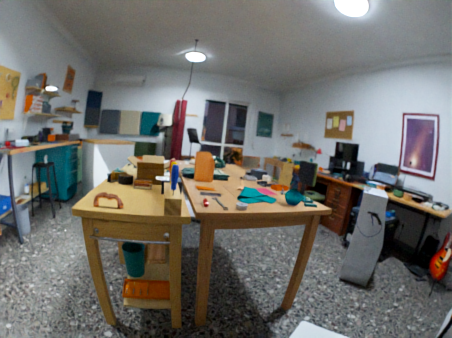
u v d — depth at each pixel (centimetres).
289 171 443.8
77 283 105.6
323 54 282.6
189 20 237.5
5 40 79.8
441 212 115.6
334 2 140.7
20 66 128.6
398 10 102.4
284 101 553.4
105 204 78.6
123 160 267.2
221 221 92.5
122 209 77.2
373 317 94.4
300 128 481.5
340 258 189.7
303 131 469.7
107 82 426.2
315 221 107.6
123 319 90.4
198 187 119.5
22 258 98.3
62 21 172.7
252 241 226.5
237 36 281.4
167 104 489.2
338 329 92.1
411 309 86.4
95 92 411.8
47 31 156.8
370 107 277.3
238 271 165.6
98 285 77.4
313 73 383.2
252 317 111.0
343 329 91.0
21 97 151.3
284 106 553.5
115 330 79.7
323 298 127.6
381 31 155.8
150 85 466.8
